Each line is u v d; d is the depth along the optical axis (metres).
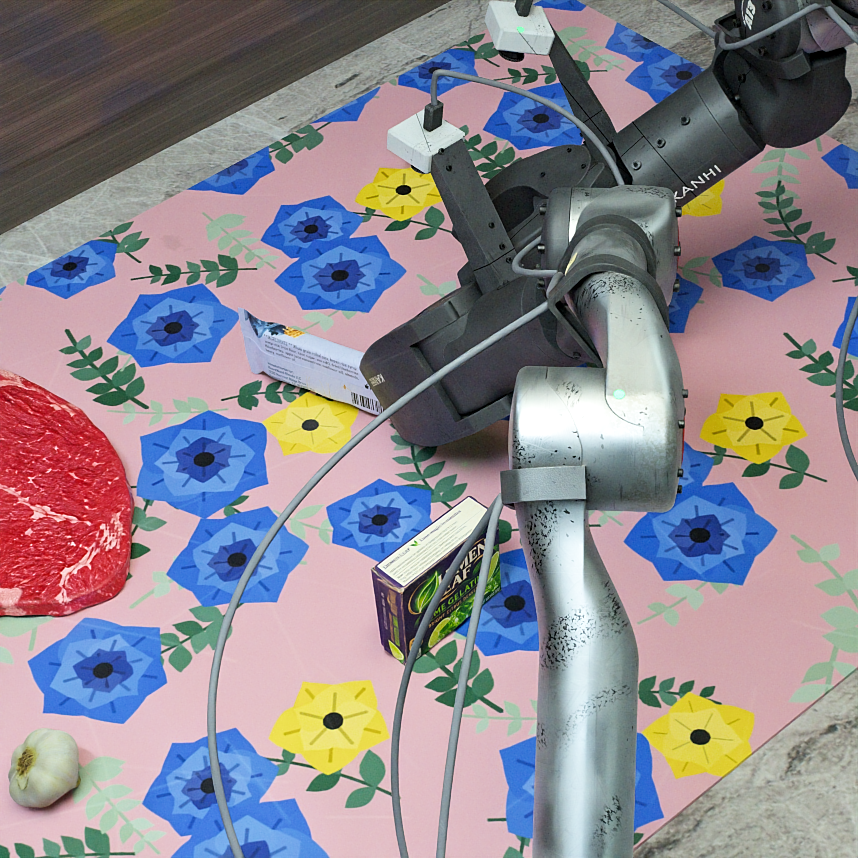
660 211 1.082
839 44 1.236
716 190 1.597
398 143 1.269
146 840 1.180
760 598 1.288
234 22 1.665
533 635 1.277
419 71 1.741
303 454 1.407
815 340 1.463
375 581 1.231
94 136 1.626
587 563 0.892
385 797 1.193
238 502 1.376
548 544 0.896
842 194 1.585
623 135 1.316
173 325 1.515
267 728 1.235
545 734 0.893
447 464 1.392
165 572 1.333
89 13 1.560
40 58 1.550
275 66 1.721
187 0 1.619
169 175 1.658
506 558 1.325
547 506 0.894
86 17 1.560
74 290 1.551
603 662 0.887
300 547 1.343
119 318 1.524
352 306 1.519
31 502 1.360
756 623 1.274
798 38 1.216
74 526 1.345
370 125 1.687
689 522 1.340
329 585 1.317
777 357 1.452
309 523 1.358
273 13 1.689
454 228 1.376
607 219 1.046
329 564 1.330
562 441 0.886
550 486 0.885
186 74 1.658
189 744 1.229
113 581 1.312
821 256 1.531
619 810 0.884
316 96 1.728
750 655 1.255
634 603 1.291
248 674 1.266
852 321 1.090
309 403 1.444
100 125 1.625
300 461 1.402
